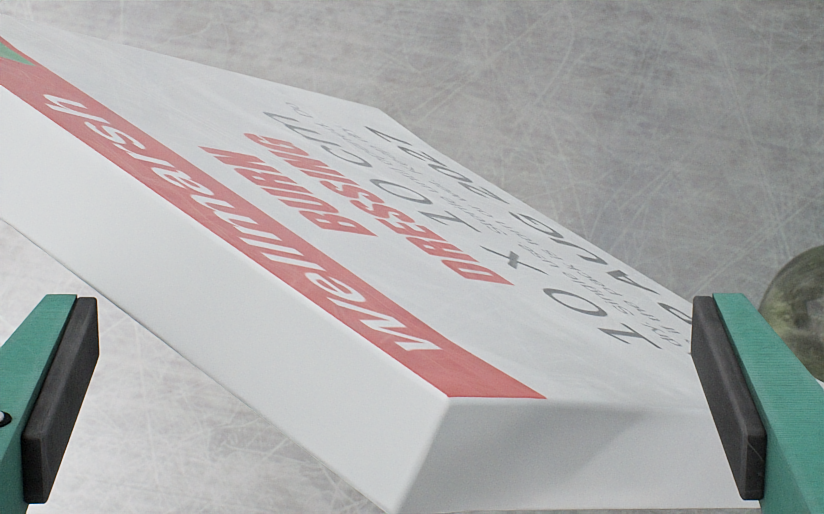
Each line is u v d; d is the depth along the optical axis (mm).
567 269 254
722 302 202
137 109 233
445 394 174
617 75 697
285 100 282
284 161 240
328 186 237
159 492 593
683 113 691
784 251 663
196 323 192
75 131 207
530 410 186
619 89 694
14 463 170
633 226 662
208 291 191
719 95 697
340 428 180
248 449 603
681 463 211
